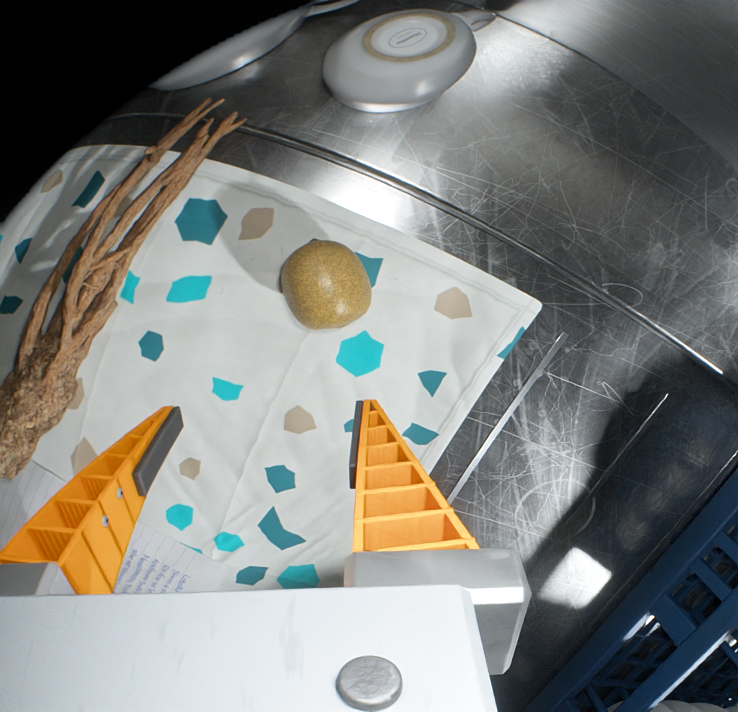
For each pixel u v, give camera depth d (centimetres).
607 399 33.4
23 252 12.0
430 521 9.1
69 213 12.5
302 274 18.3
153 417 10.2
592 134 20.0
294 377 25.1
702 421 37.3
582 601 45.3
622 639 46.0
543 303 27.6
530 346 29.1
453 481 33.3
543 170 20.8
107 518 7.7
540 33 14.6
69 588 6.2
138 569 27.5
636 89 18.4
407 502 9.8
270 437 26.7
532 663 48.5
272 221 19.1
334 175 18.7
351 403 27.4
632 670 55.5
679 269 27.0
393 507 9.7
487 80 16.3
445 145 18.4
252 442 26.4
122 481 8.3
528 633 45.5
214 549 29.5
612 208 23.3
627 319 30.0
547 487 36.3
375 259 22.6
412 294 24.6
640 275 26.5
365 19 10.8
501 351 28.7
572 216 23.0
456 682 5.1
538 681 50.7
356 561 7.3
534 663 48.6
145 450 9.4
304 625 5.1
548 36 14.8
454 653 5.3
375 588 5.7
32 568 5.5
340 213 20.2
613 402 33.7
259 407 25.3
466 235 23.5
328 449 28.6
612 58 15.7
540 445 33.9
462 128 18.0
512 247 24.8
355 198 20.0
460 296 25.6
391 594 5.7
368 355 25.9
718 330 30.6
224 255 19.2
